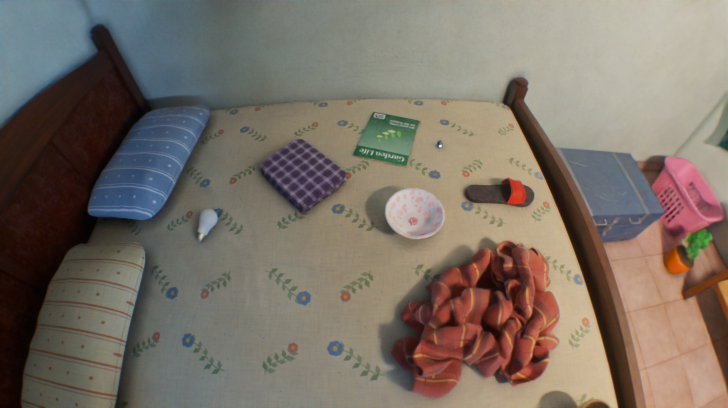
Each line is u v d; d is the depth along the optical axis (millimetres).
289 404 639
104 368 549
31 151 627
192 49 1062
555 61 1174
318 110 1221
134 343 676
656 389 1003
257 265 830
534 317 681
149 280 786
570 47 1105
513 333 641
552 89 1306
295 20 1026
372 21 1053
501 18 1028
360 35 1101
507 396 638
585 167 1354
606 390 621
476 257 782
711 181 1357
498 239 886
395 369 685
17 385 506
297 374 679
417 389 608
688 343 1104
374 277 818
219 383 650
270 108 1237
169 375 642
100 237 863
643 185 1304
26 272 609
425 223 899
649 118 1405
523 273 709
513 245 811
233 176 1017
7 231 552
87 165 898
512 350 648
